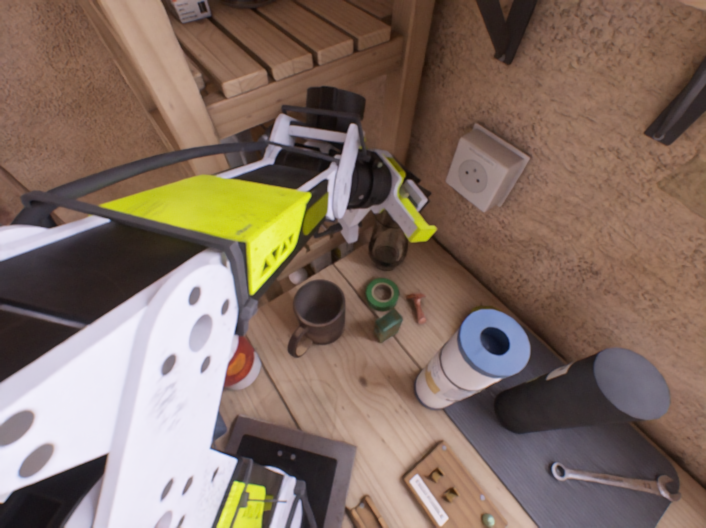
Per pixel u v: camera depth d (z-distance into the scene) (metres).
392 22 0.412
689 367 0.381
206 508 0.136
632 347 0.426
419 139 0.583
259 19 0.395
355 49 0.387
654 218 0.331
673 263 0.341
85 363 0.063
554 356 0.524
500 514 0.404
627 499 0.422
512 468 0.440
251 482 0.183
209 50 0.351
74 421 0.063
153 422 0.082
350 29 0.380
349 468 0.433
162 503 0.093
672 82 0.264
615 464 0.443
